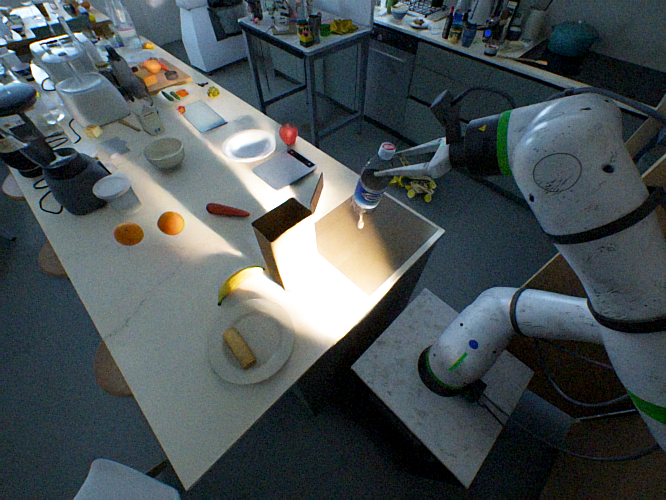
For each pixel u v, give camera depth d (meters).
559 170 0.311
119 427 1.452
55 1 2.948
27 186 1.137
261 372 0.731
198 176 1.183
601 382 1.137
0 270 1.969
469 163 0.492
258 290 0.886
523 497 1.316
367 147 2.824
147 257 0.951
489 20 1.939
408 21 2.192
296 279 0.885
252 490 1.318
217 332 0.789
